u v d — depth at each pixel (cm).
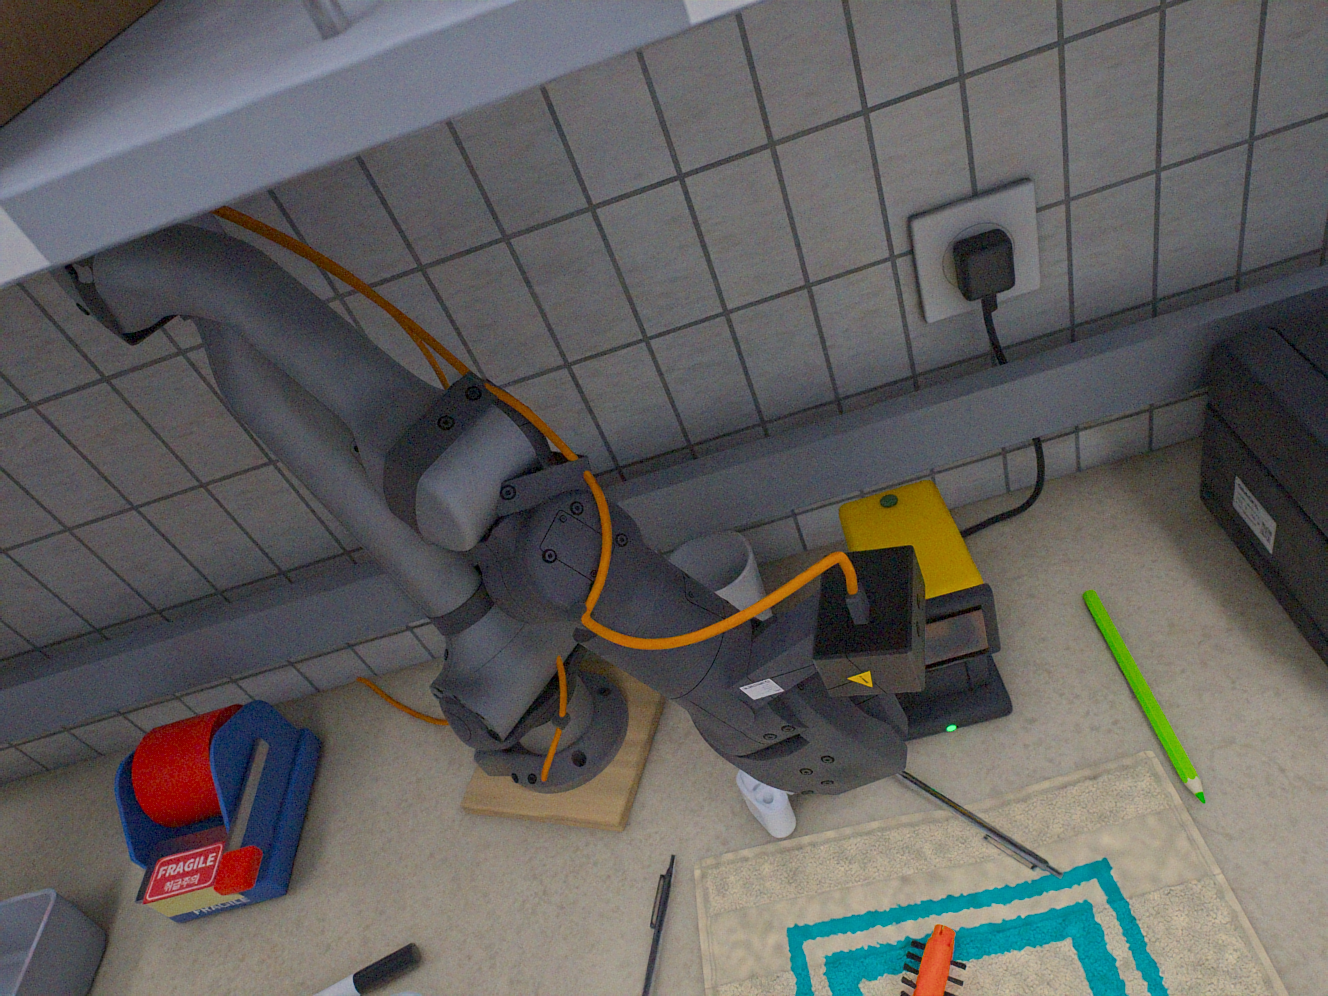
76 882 81.8
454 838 73.0
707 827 67.0
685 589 50.7
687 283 64.6
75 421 67.2
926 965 53.6
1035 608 71.5
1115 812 58.7
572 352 67.4
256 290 45.3
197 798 72.4
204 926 74.4
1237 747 59.6
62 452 68.9
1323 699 60.1
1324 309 64.9
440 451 44.5
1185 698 62.9
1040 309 68.8
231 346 53.1
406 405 45.8
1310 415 55.1
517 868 69.4
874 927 58.3
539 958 63.9
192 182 21.7
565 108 56.1
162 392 66.3
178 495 72.5
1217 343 62.8
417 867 72.1
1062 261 66.3
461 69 20.6
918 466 70.9
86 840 85.1
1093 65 57.4
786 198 61.2
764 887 62.2
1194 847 55.8
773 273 64.7
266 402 54.4
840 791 59.0
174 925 75.3
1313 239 67.0
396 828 75.4
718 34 54.2
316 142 21.4
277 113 20.9
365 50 20.3
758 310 66.6
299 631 76.4
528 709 69.5
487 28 20.1
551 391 69.4
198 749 72.2
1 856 87.0
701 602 51.1
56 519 72.9
